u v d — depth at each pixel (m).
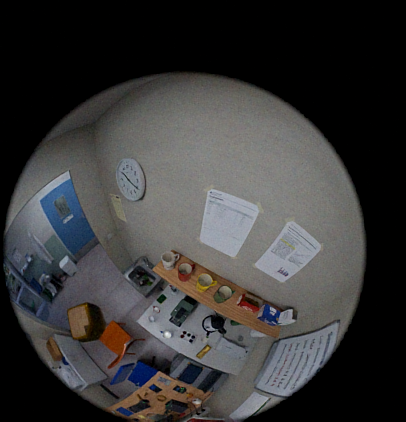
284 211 0.263
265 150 0.175
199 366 0.705
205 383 0.528
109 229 1.232
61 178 0.902
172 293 1.096
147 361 1.113
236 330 0.861
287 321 0.367
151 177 0.489
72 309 1.064
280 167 0.183
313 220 0.193
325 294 0.227
